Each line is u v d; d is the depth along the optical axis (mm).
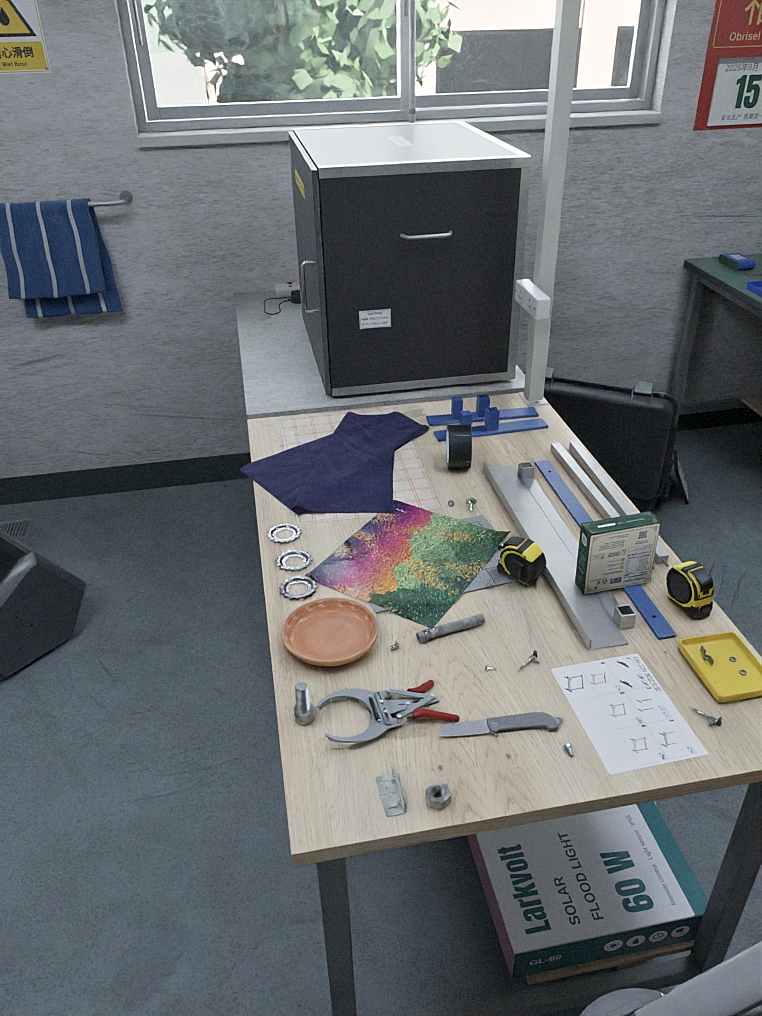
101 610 2627
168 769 2086
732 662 1277
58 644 2458
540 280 1915
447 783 1096
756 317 3374
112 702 2286
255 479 1781
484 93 2819
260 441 1935
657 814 1636
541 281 1917
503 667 1280
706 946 1439
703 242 3149
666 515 3041
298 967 1658
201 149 2639
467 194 1903
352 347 2053
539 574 1434
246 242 2822
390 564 1507
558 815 1075
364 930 1721
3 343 2849
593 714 1194
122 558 2867
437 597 1424
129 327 2903
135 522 3060
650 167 2952
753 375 3528
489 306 2064
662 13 2752
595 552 1374
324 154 1959
